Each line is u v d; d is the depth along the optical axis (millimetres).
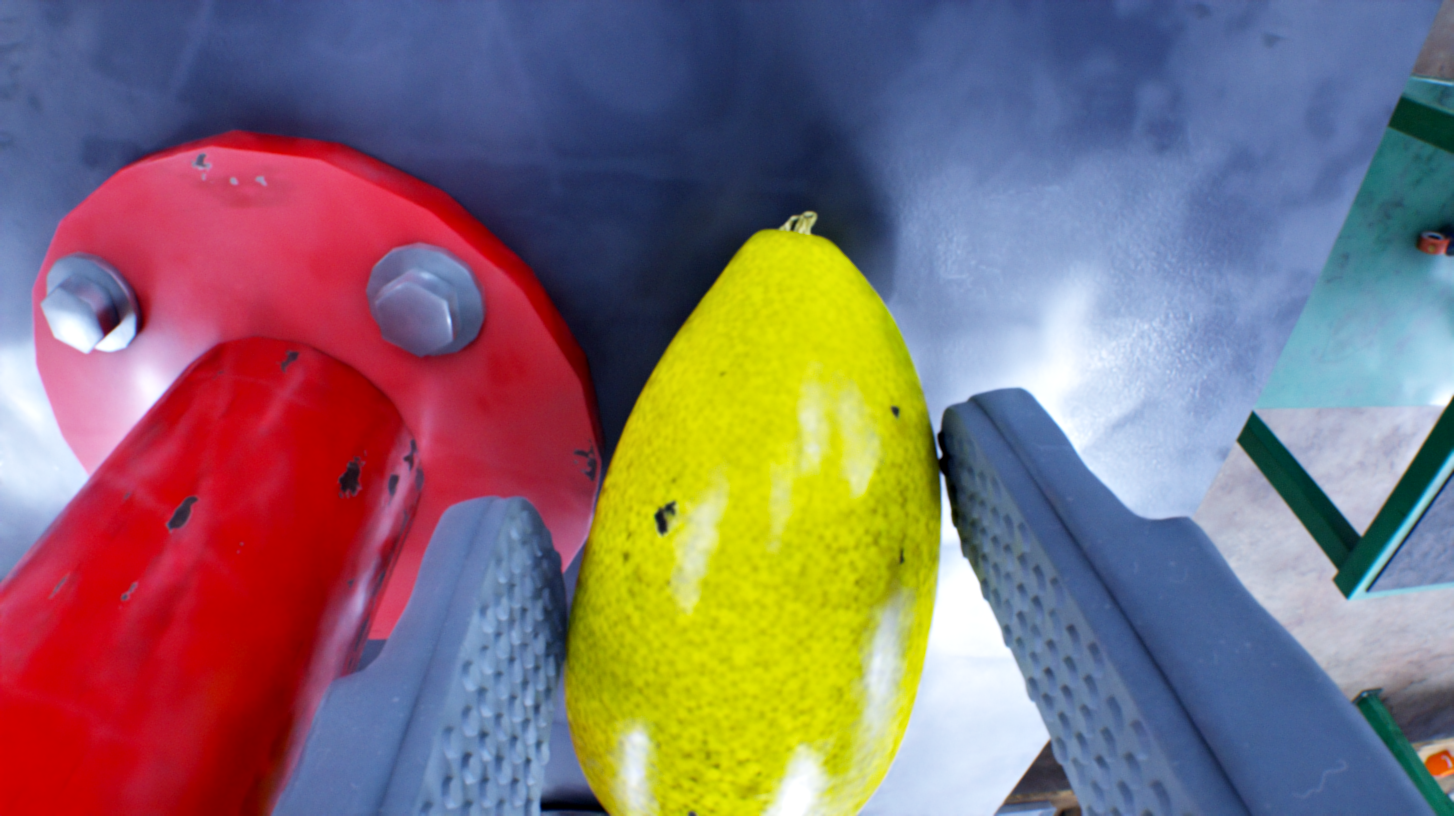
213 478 84
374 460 107
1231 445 137
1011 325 120
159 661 65
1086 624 58
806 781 86
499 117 98
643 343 120
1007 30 92
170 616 69
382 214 97
